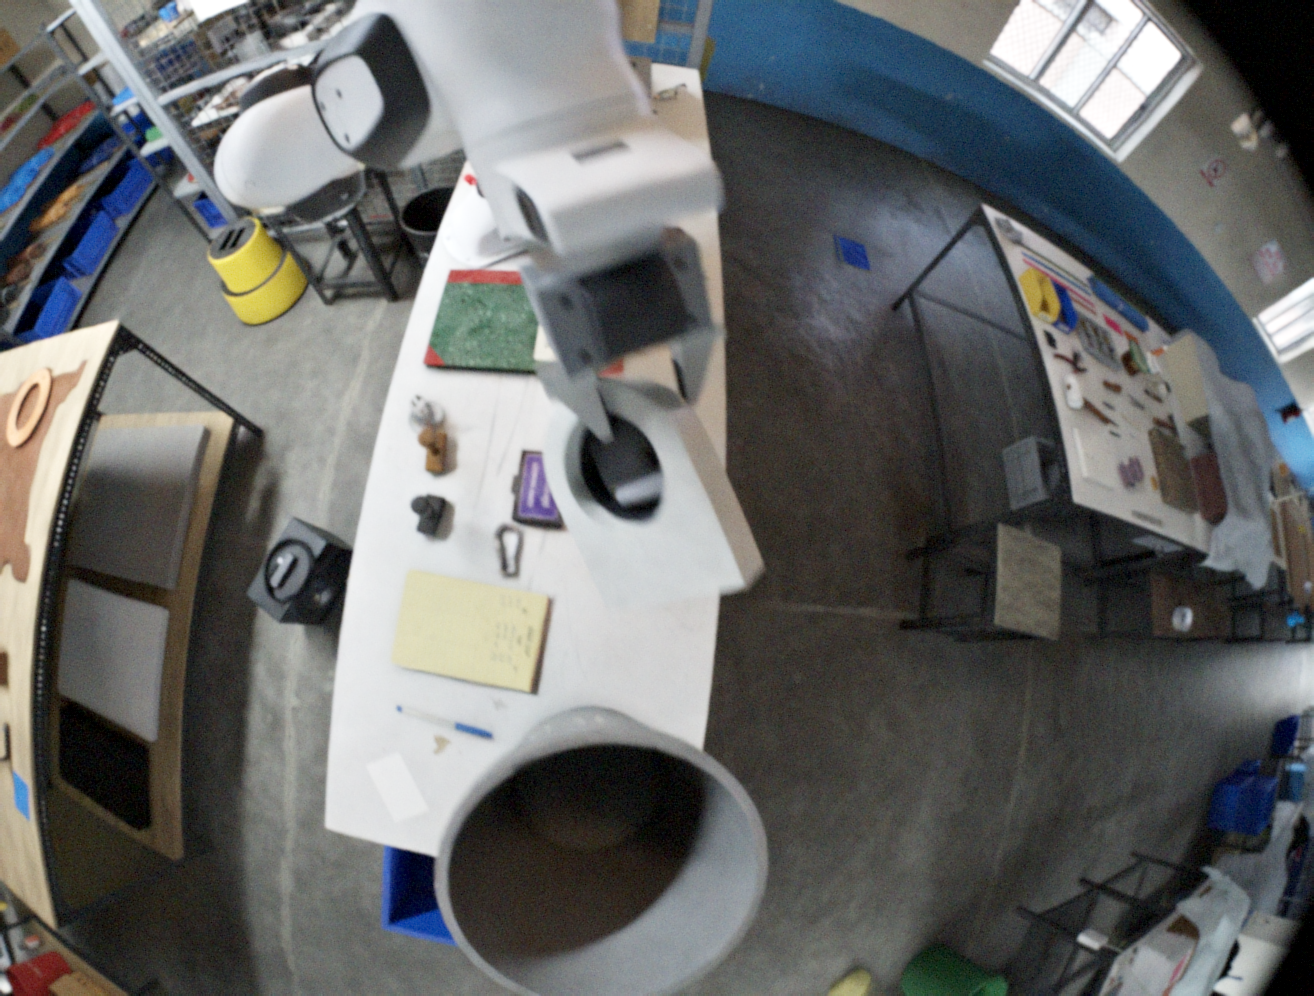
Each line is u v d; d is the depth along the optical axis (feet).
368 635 2.253
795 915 4.490
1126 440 2.954
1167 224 3.890
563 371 0.767
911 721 4.897
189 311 6.242
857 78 5.657
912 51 4.476
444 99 0.482
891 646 5.082
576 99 0.431
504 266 2.630
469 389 2.476
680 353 0.846
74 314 6.081
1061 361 3.113
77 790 4.198
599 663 2.213
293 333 6.021
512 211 0.554
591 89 0.426
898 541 5.316
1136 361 2.870
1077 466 2.900
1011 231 3.332
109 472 4.858
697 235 2.667
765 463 5.522
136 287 6.490
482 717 2.176
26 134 3.676
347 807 2.094
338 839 4.791
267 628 5.265
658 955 1.167
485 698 2.192
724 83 6.819
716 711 5.020
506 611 2.233
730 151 6.644
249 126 0.806
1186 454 2.726
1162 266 5.050
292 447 5.682
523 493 2.310
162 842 4.120
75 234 6.079
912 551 5.154
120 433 4.961
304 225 6.469
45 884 2.042
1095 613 5.002
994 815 4.547
